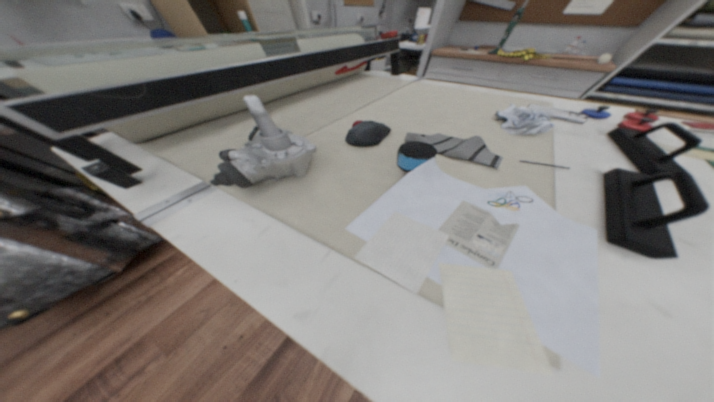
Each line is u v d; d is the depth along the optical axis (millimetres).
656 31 967
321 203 256
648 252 200
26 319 639
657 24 1000
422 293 177
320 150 352
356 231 224
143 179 289
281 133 248
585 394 132
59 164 1317
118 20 1181
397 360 144
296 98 551
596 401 130
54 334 783
